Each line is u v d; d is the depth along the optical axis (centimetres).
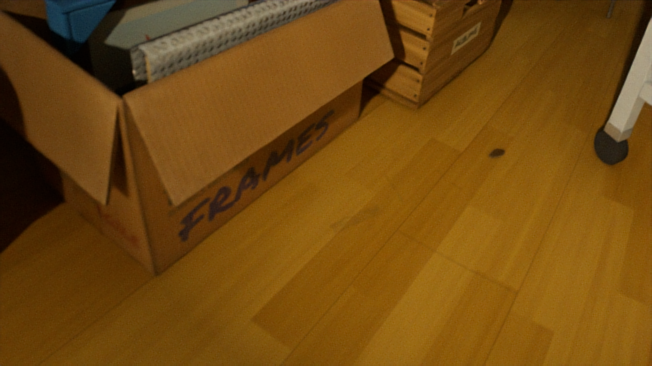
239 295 49.0
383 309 52.7
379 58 72.9
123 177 42.5
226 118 47.3
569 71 121.6
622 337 56.1
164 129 40.8
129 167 41.2
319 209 63.8
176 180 41.0
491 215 71.4
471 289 58.4
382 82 90.8
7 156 55.1
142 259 47.4
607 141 88.9
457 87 102.4
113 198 45.3
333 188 68.1
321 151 74.4
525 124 96.0
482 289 58.7
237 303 48.1
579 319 57.5
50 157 42.1
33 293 42.3
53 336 39.6
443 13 84.9
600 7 172.1
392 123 85.9
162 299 45.8
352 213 64.9
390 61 88.6
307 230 60.0
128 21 54.4
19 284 42.6
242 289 49.8
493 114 96.5
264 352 44.3
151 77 45.8
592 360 52.4
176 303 45.9
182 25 62.8
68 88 40.4
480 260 63.1
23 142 57.7
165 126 41.0
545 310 57.8
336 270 55.8
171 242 48.3
